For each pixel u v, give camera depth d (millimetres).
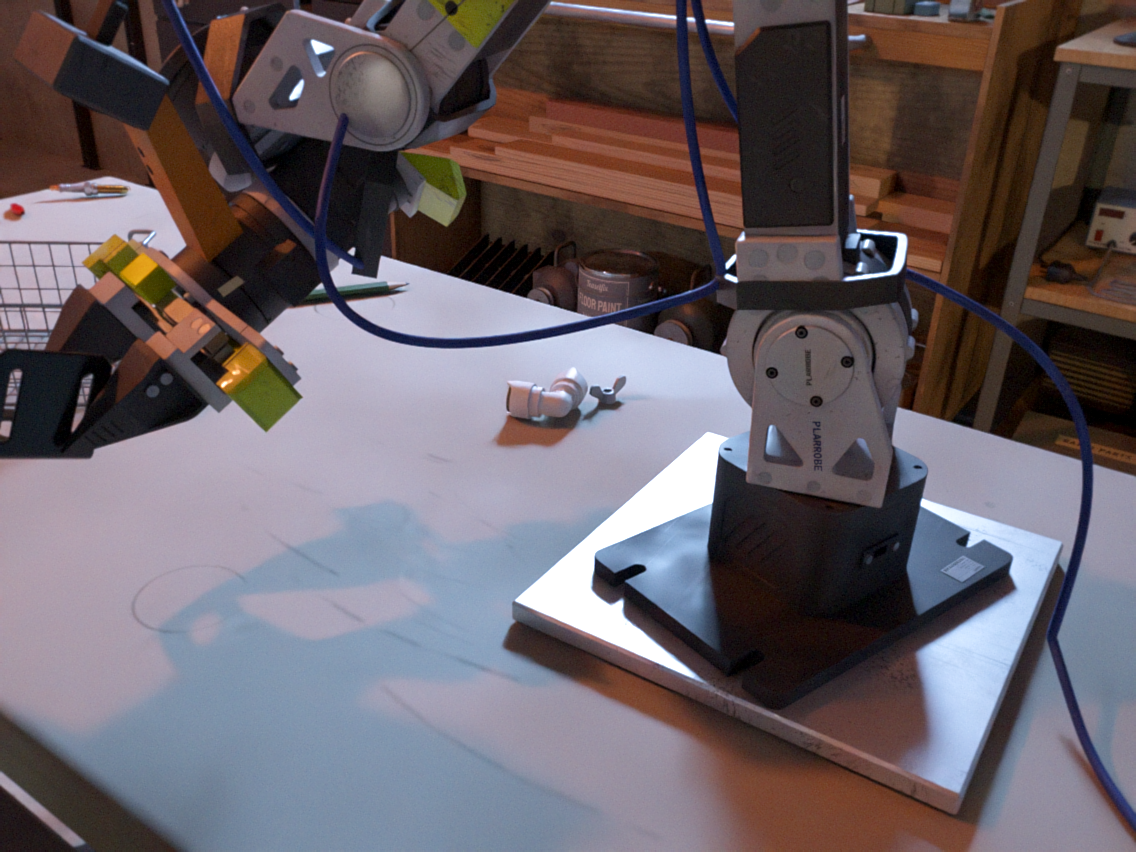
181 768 427
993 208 1832
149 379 456
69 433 472
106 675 474
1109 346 1972
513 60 2421
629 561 527
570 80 2352
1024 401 2110
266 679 474
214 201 479
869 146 2018
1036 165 1600
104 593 526
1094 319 1636
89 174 3924
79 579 535
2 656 483
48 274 917
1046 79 1871
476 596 533
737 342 467
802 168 421
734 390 754
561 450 669
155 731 444
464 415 707
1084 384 1988
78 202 1106
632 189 2008
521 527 590
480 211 2648
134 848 403
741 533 511
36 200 1108
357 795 417
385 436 678
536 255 2530
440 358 787
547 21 2330
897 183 2013
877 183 1943
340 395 728
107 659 483
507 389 744
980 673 474
